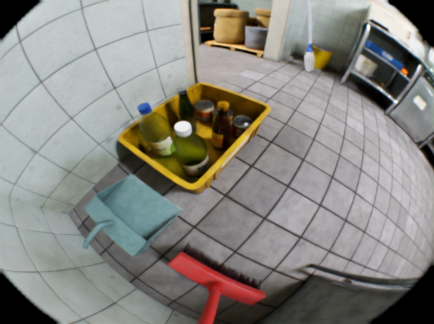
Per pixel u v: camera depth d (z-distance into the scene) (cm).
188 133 31.6
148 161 38.2
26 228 14.9
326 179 51.5
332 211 44.3
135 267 34.4
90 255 30.7
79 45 16.6
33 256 9.7
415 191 41.1
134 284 30.1
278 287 30.3
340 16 52.6
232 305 27.0
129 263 34.9
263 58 113.9
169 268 35.4
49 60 13.2
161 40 32.5
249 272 34.7
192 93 58.4
